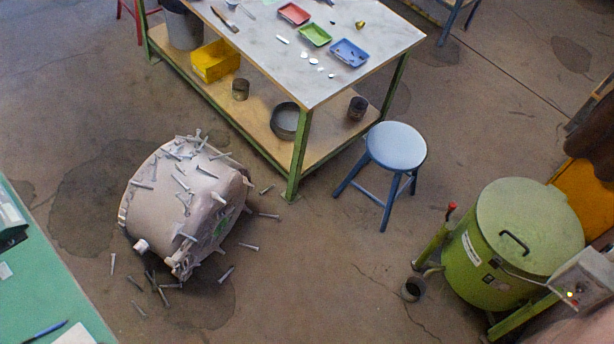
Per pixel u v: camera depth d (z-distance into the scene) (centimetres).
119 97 279.4
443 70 324.8
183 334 207.8
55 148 254.5
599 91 281.9
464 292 208.0
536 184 198.9
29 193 237.6
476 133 295.1
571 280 156.6
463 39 346.6
